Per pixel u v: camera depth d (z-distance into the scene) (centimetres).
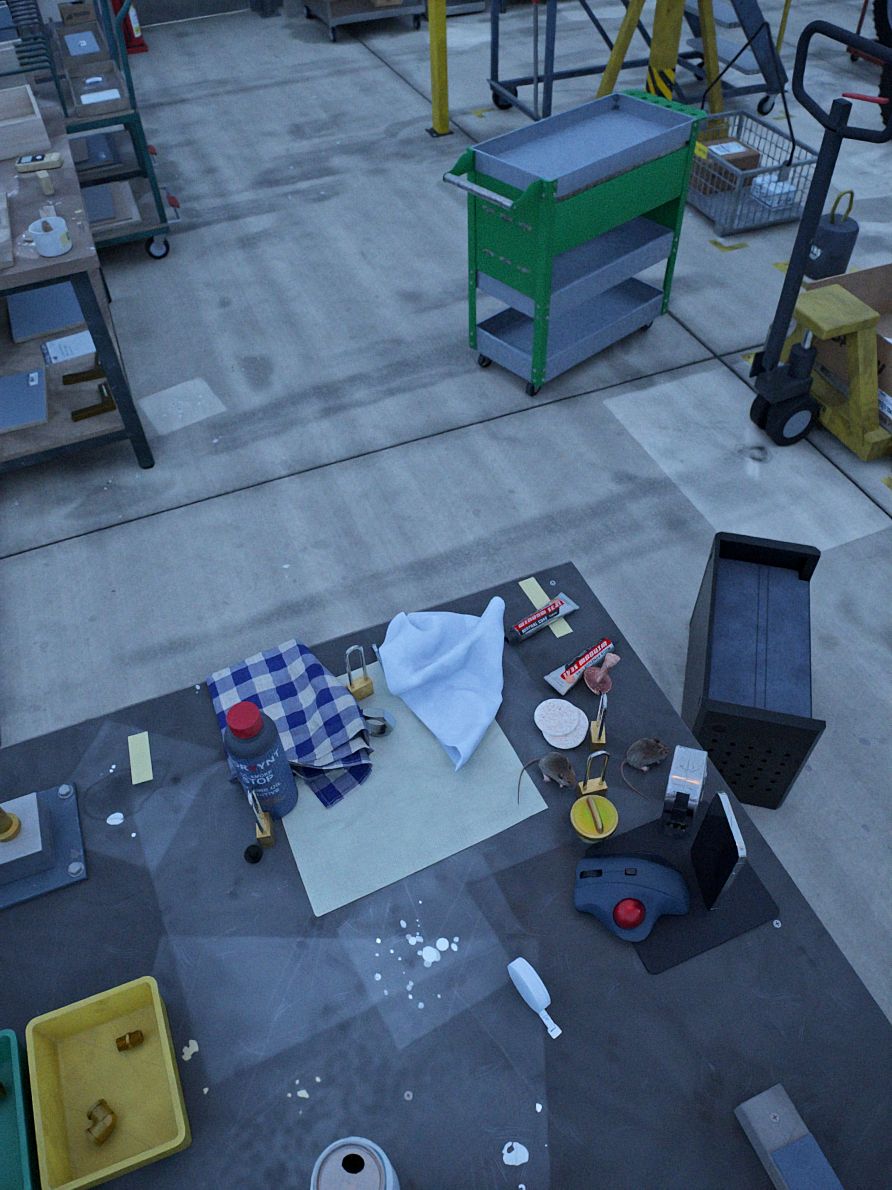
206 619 238.6
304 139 464.0
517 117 476.7
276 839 96.8
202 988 86.1
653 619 234.3
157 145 466.3
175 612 240.6
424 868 94.1
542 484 271.7
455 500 267.8
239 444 289.2
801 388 265.2
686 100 447.5
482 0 611.8
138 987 81.5
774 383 258.6
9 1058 81.3
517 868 93.8
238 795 100.5
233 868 94.6
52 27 531.0
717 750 184.1
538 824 97.1
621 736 104.5
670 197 283.8
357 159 443.5
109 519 266.7
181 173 439.5
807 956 86.5
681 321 332.6
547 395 302.5
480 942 88.6
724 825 81.8
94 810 99.6
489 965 87.0
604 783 97.3
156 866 94.9
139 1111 78.4
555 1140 76.4
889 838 190.4
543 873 93.3
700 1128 76.6
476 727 101.3
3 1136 77.1
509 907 90.9
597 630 115.4
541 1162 75.3
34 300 317.7
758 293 345.0
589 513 262.4
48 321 307.2
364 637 115.7
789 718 172.7
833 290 256.8
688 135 271.6
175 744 105.4
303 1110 78.6
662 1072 79.9
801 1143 72.5
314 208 406.4
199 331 337.0
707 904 89.1
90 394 279.2
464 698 105.9
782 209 381.2
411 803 99.1
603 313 323.5
